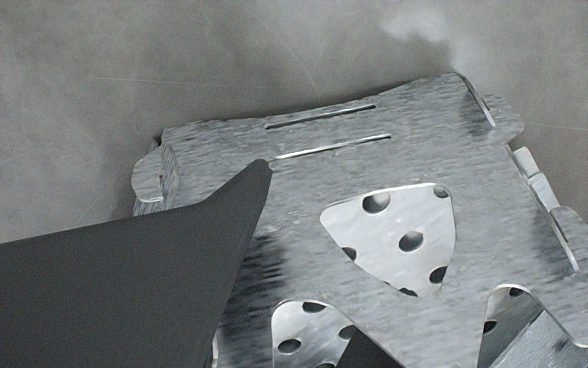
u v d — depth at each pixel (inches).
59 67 3.93
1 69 3.84
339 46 4.26
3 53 3.77
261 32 4.08
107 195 4.66
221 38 4.05
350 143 4.06
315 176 3.81
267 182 3.12
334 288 3.14
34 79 3.94
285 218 3.56
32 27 3.71
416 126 4.10
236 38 4.07
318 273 3.22
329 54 4.29
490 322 6.34
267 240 3.44
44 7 3.65
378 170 3.80
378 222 4.52
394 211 4.48
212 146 4.15
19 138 4.19
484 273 3.10
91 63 3.96
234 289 3.19
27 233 4.73
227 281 1.98
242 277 3.25
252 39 4.10
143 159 4.12
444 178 3.68
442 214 4.60
